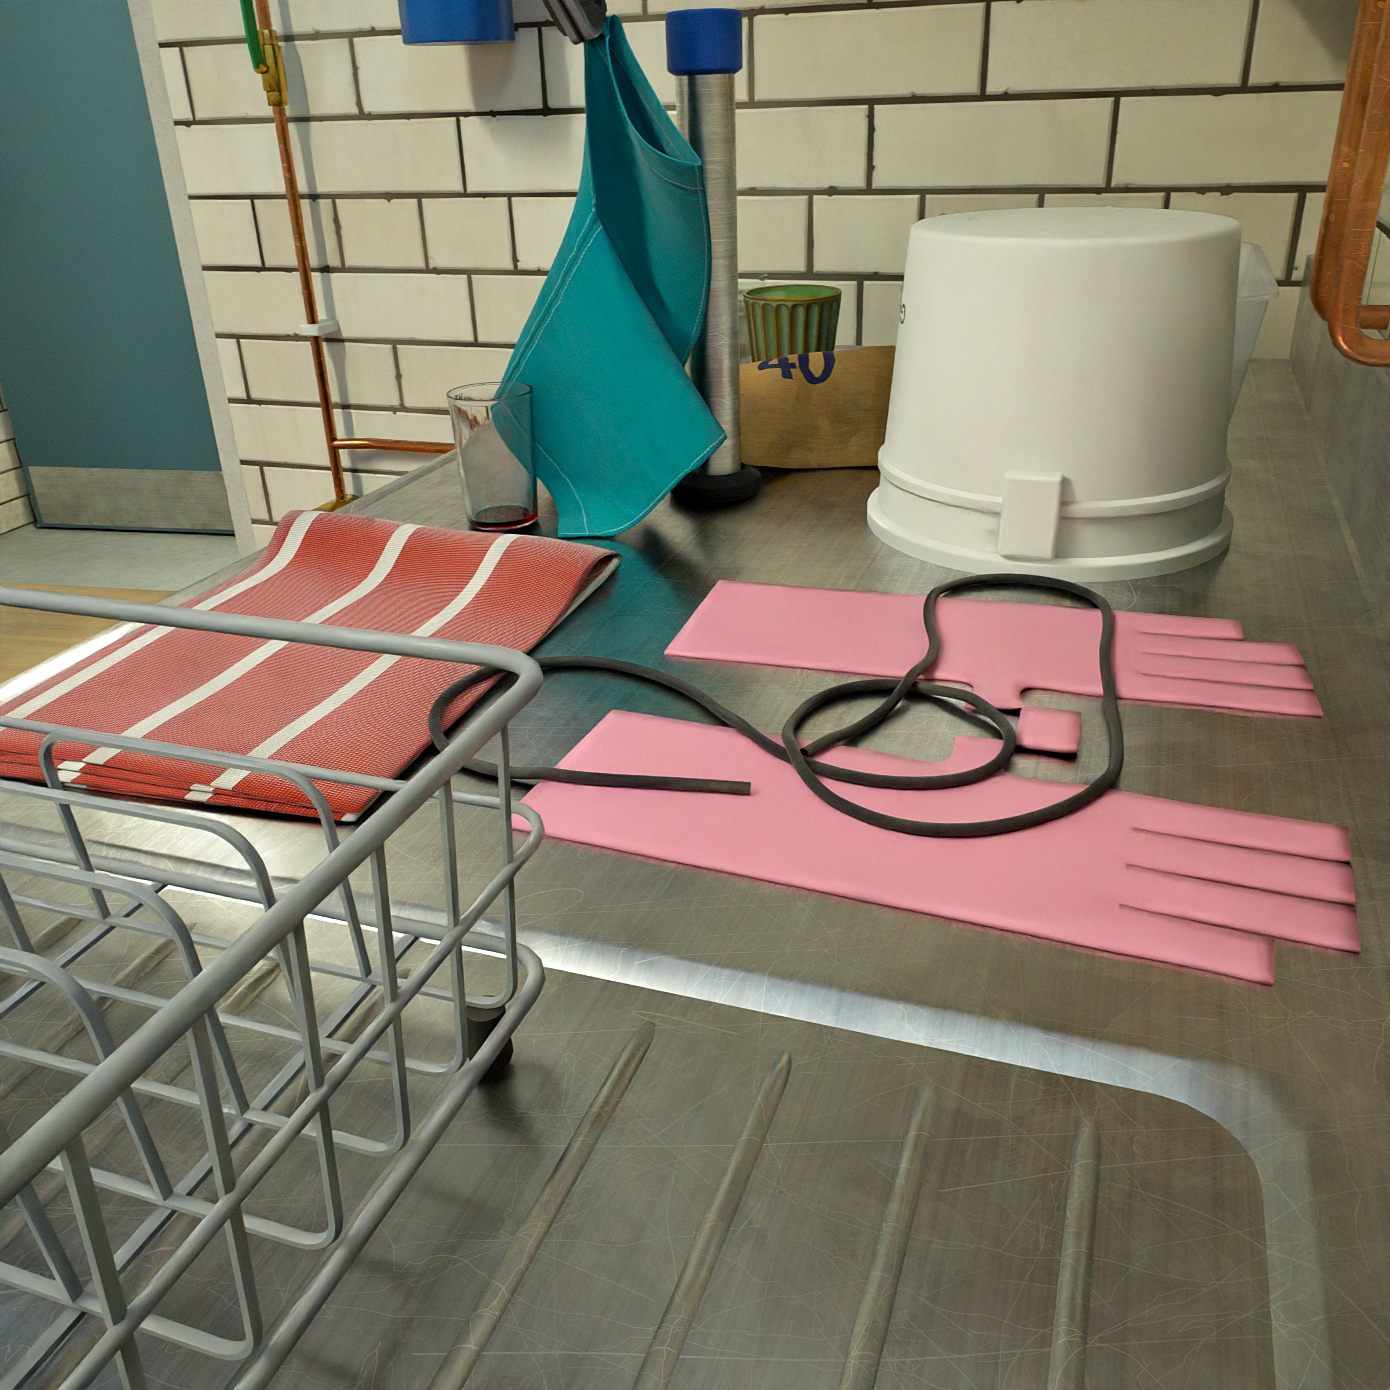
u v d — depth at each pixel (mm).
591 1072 379
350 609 699
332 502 1678
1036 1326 297
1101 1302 302
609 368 782
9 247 3464
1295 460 922
